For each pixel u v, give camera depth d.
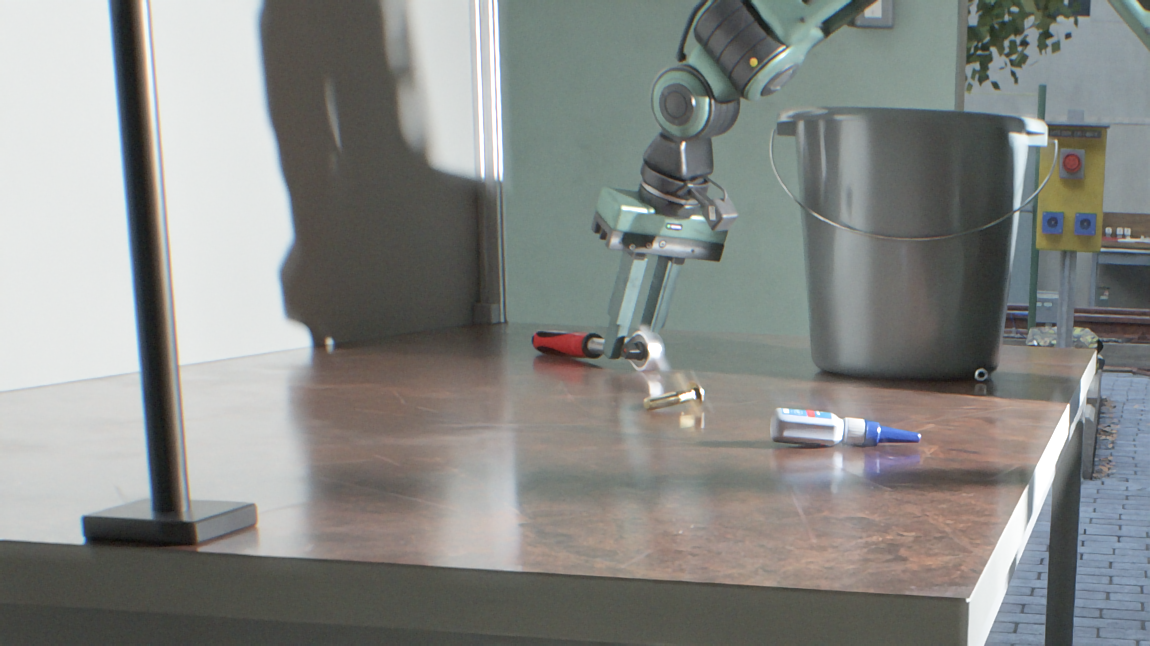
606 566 0.809
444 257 2.207
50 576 0.819
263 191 1.753
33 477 0.988
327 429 1.234
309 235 1.853
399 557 0.811
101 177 1.484
